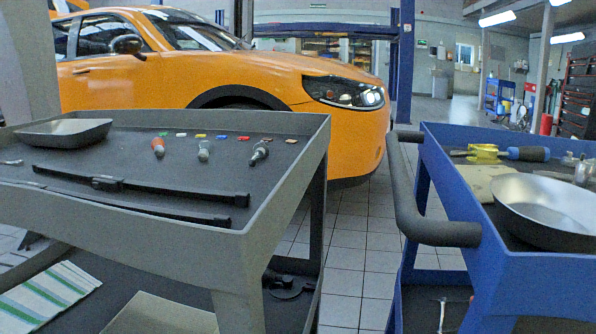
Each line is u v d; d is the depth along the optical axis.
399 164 0.365
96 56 1.946
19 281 0.597
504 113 5.775
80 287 0.601
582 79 2.324
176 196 0.350
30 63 1.190
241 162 0.471
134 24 1.898
